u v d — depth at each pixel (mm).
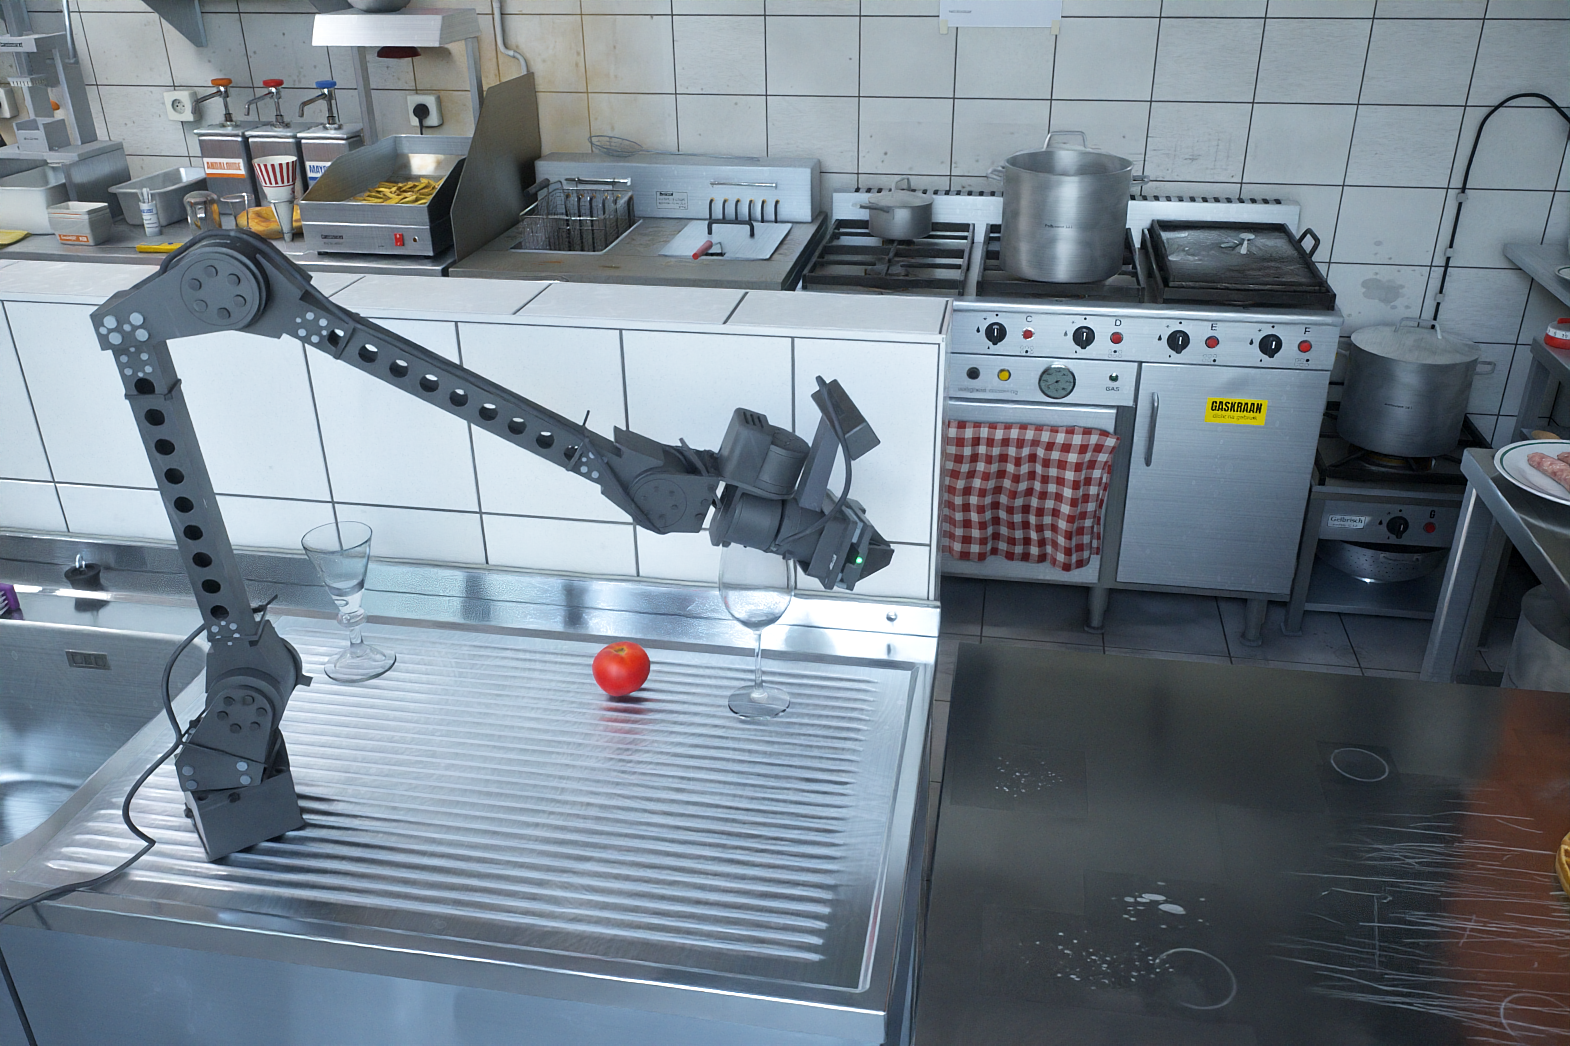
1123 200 2821
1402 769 1332
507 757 1350
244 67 3647
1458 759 1346
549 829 1249
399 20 3053
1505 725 1399
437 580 1641
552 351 1489
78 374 1619
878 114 3396
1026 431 2905
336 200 3238
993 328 2862
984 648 1551
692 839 1230
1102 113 3296
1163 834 1245
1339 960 1097
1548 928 1128
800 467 1157
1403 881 1183
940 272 3148
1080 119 3312
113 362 1602
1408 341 3051
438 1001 1132
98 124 3804
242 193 3198
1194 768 1337
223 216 3532
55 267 1690
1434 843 1229
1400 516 3029
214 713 1160
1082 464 2901
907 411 1444
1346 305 3399
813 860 1205
